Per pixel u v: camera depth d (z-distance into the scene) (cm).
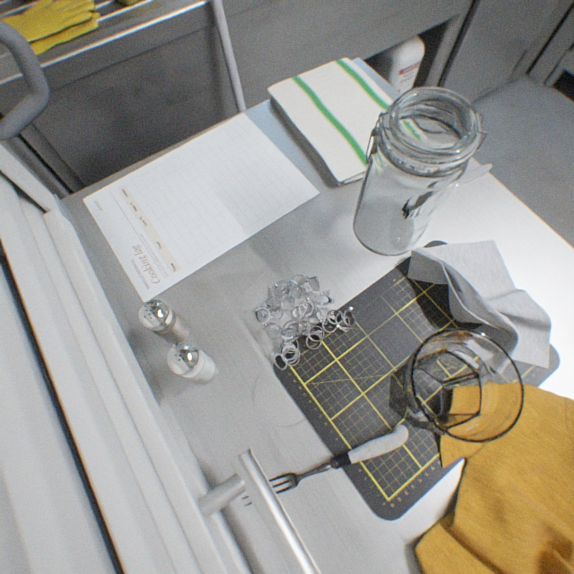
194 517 29.0
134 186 53.2
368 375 41.6
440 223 49.8
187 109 89.8
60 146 78.9
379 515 36.1
